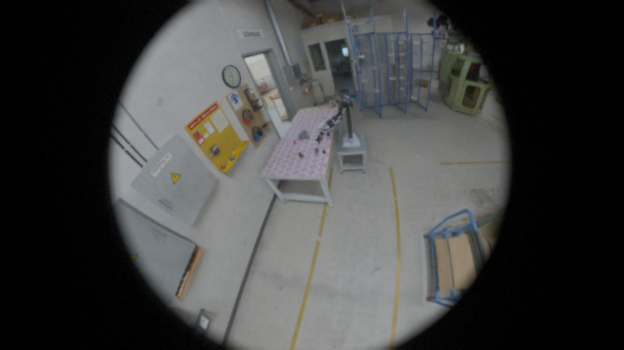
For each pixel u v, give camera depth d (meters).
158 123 0.655
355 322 0.811
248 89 1.613
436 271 0.792
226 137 1.346
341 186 2.090
